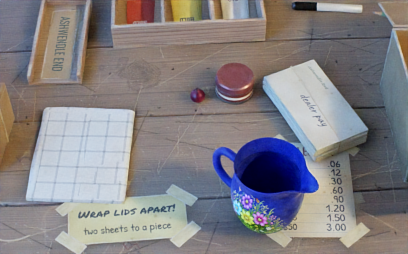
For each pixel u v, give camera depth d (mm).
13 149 1199
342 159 1180
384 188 1146
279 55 1323
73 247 1085
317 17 1384
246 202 1028
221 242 1090
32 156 1190
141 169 1172
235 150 1194
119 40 1322
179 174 1166
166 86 1280
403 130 1144
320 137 1168
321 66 1306
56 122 1222
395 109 1184
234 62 1314
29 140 1210
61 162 1171
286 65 1308
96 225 1108
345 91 1270
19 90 1278
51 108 1242
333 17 1384
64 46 1333
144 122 1231
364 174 1162
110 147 1189
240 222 1111
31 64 1285
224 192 1144
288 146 1051
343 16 1386
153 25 1301
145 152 1193
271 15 1388
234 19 1308
